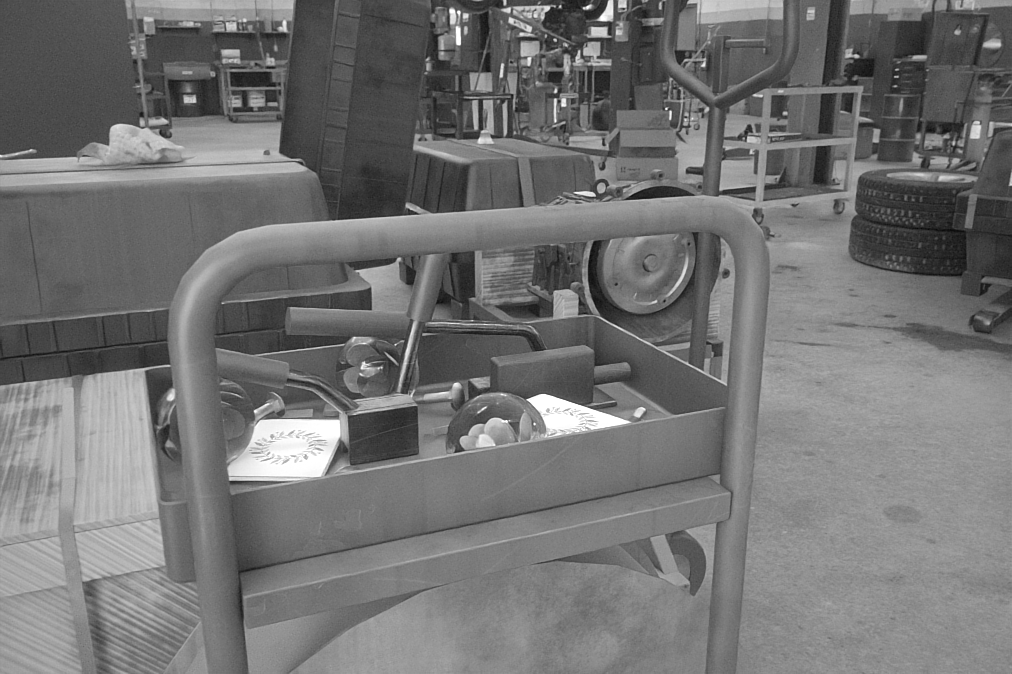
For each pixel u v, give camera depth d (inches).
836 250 208.50
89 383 63.74
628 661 30.87
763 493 93.27
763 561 80.78
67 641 46.83
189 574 23.20
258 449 30.26
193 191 77.25
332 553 24.78
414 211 159.09
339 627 27.53
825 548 82.89
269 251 20.68
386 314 31.59
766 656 68.04
